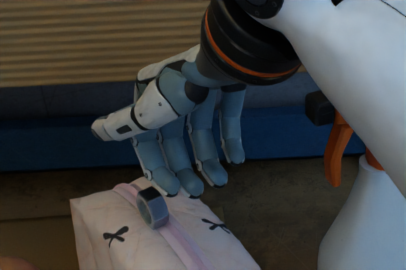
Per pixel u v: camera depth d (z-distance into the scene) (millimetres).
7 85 791
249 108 1055
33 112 1083
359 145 1063
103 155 1063
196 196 707
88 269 857
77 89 1070
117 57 780
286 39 560
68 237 1010
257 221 1018
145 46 776
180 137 725
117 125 683
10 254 994
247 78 587
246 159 1120
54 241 1006
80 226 850
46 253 992
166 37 772
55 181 1088
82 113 1085
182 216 809
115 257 794
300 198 1045
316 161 1097
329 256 767
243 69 582
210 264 773
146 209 805
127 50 777
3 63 781
